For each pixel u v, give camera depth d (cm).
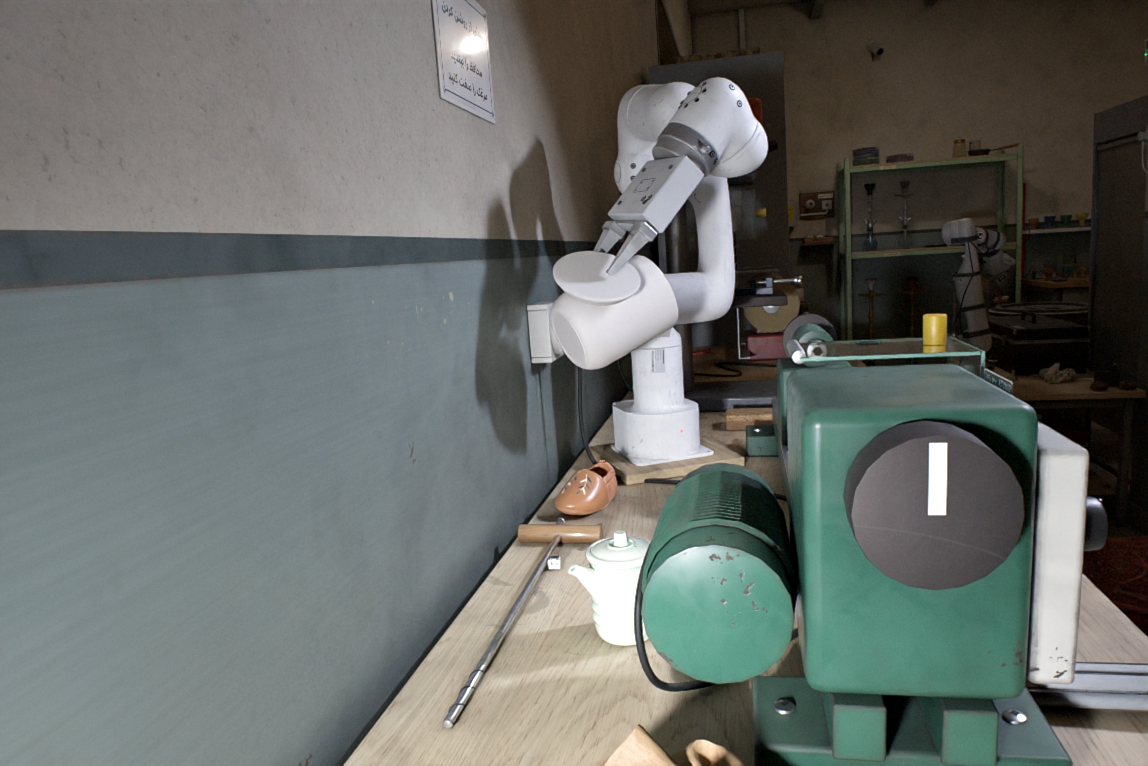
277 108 49.3
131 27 37.1
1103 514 40.0
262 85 47.7
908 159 529.8
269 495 47.3
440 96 76.8
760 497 52.2
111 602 34.9
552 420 117.8
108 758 34.2
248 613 44.8
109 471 35.2
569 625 68.1
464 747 51.7
